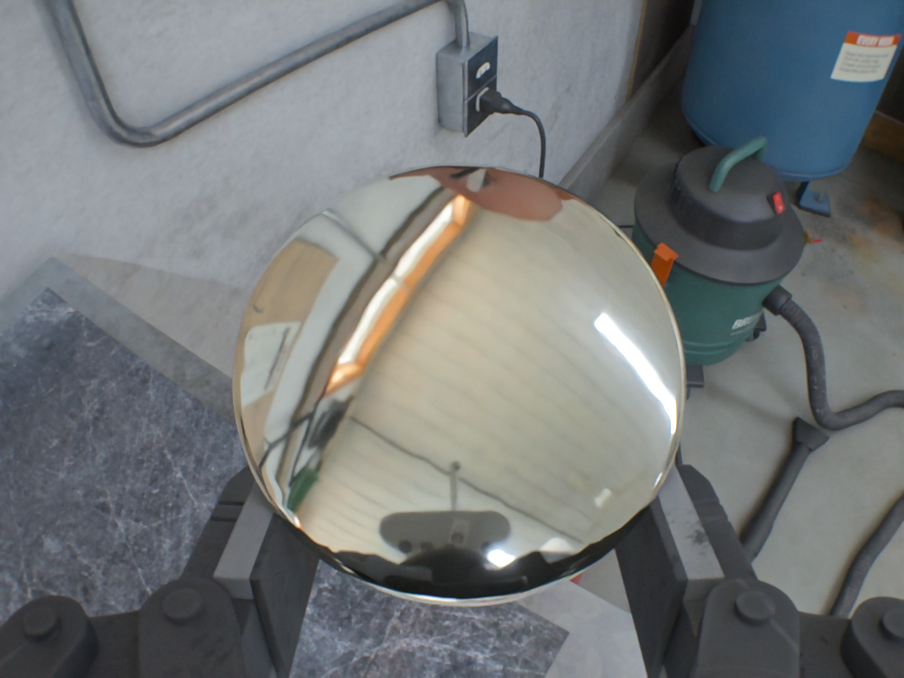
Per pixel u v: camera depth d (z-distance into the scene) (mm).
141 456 327
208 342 669
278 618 86
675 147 1917
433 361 91
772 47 1242
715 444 1315
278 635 85
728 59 1353
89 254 483
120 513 307
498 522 87
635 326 96
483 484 88
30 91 372
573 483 89
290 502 89
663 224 1164
